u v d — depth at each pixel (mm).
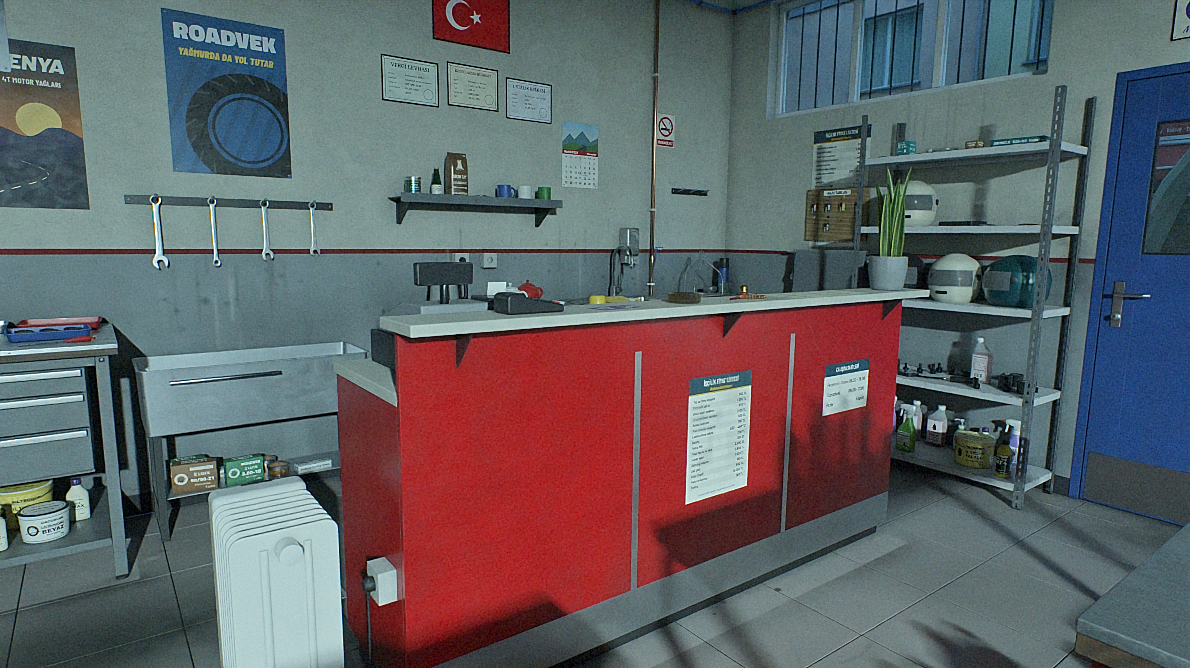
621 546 2082
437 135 3777
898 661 2111
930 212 3720
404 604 1677
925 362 4058
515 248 4160
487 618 1820
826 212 4505
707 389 2227
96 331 2723
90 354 2393
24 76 2721
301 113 3348
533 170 4169
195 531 2975
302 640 1645
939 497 3477
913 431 3809
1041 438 3586
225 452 3328
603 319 1794
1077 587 2580
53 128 2794
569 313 1753
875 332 2791
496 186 4032
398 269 3737
